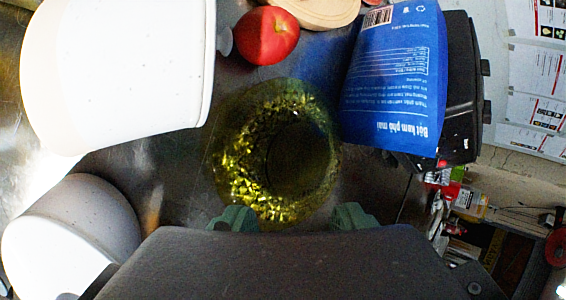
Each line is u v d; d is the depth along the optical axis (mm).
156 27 63
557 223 420
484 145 720
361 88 245
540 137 332
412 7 197
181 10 66
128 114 79
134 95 74
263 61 175
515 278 1244
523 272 994
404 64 197
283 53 174
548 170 349
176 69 78
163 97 84
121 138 93
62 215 63
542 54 132
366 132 256
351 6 248
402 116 203
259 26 151
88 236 70
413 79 184
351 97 259
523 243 1360
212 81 92
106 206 110
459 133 242
